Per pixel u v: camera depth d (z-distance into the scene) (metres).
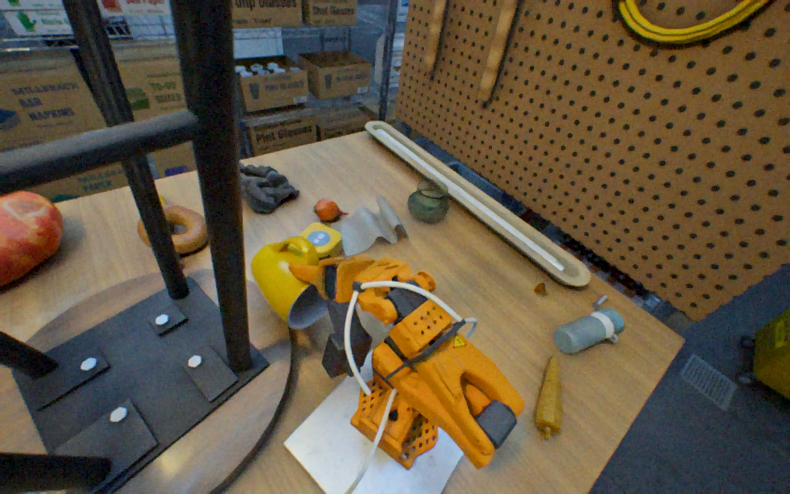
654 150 0.510
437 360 0.278
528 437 0.421
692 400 1.454
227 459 0.337
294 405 0.413
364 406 0.393
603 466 0.408
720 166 0.458
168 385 0.372
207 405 0.363
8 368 0.370
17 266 0.458
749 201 0.448
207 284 0.480
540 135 0.645
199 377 0.377
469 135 0.784
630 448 1.278
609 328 0.513
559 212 0.675
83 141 0.140
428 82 0.823
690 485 1.213
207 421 0.357
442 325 0.286
